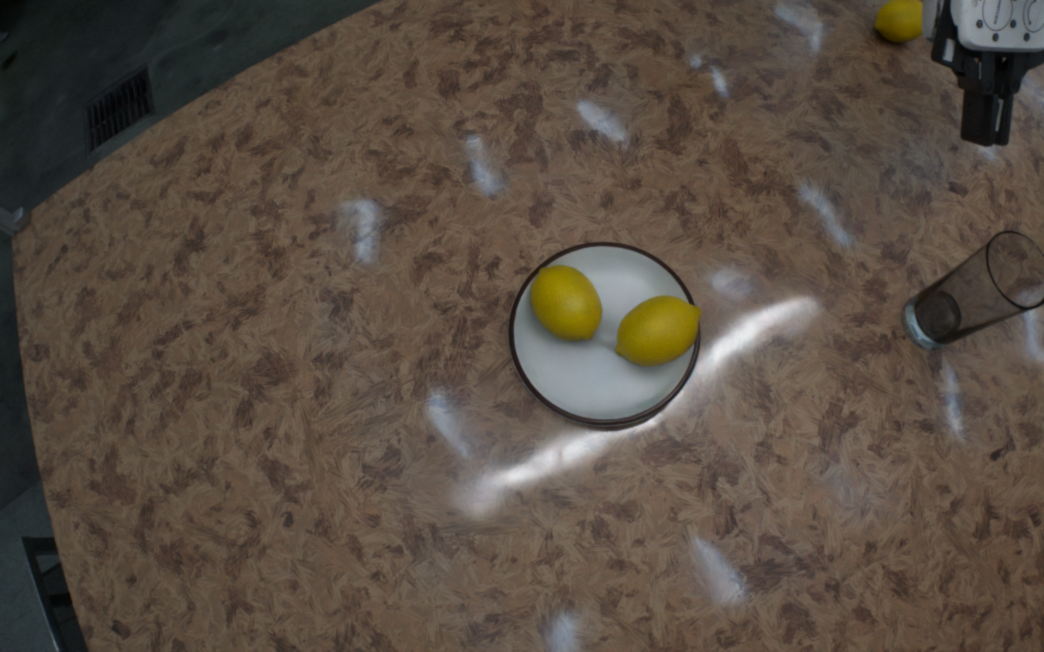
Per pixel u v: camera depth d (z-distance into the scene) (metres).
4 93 1.776
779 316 0.485
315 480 0.476
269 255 0.547
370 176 0.564
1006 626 0.378
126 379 0.522
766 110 0.550
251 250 0.551
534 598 0.433
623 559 0.437
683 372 0.456
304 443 0.487
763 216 0.515
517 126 0.566
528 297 0.490
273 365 0.512
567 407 0.459
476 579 0.441
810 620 0.405
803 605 0.410
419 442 0.479
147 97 1.774
